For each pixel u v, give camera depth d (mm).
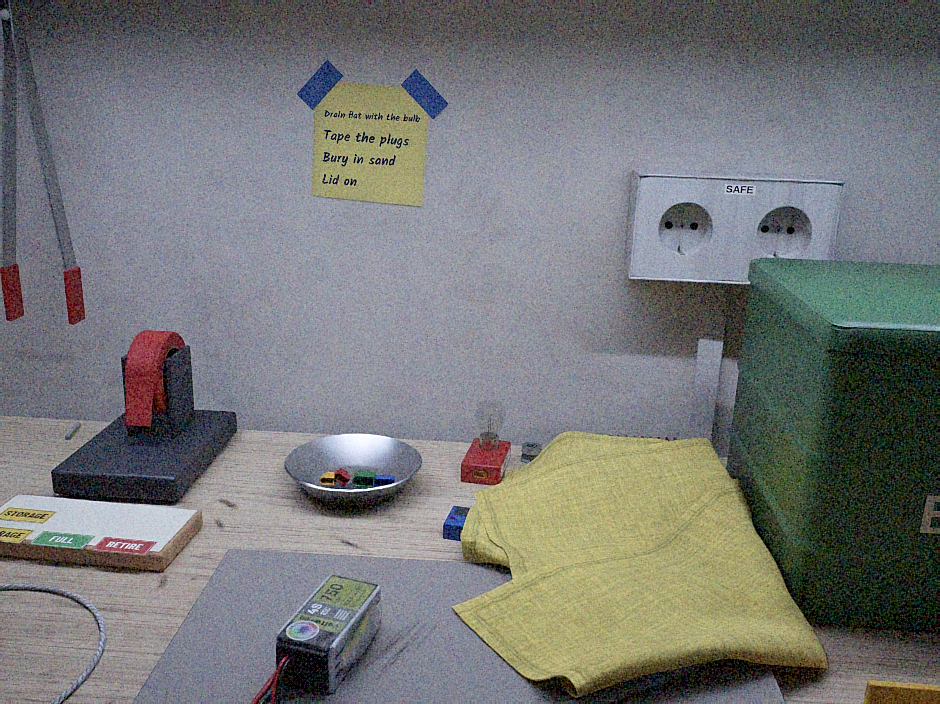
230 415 710
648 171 647
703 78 651
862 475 461
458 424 747
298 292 723
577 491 583
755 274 587
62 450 685
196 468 634
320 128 682
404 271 711
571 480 590
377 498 604
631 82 656
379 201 695
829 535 473
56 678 428
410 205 695
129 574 519
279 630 408
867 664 459
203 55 672
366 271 713
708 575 501
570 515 571
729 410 726
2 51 639
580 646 440
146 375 633
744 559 507
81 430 725
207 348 743
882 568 476
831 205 628
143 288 731
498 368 730
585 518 569
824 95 649
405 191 691
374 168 688
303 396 750
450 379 736
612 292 704
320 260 713
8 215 680
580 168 677
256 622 456
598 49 651
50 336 750
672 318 707
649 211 639
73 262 695
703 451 608
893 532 470
